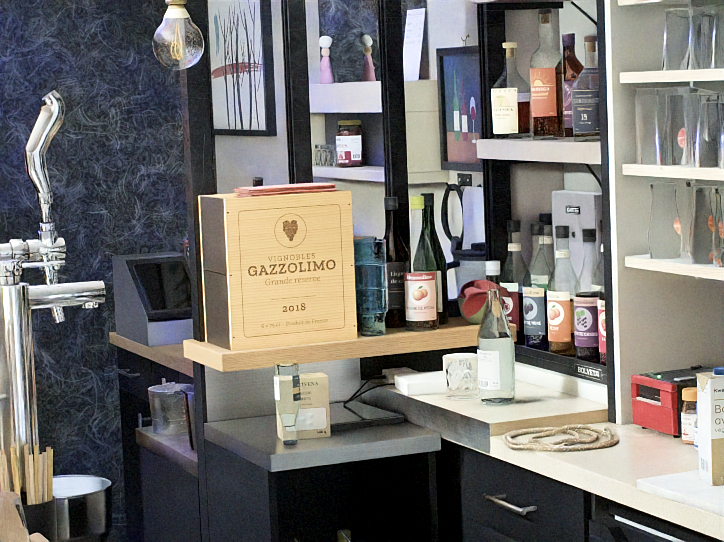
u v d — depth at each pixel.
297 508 4.305
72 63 6.670
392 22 4.304
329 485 4.332
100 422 6.815
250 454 3.914
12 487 2.616
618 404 3.805
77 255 6.732
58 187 6.684
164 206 6.848
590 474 3.379
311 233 4.057
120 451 6.854
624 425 3.803
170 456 4.453
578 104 3.980
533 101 4.188
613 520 3.426
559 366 4.109
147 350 6.335
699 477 3.223
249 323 4.016
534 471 3.579
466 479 3.916
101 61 6.711
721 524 2.998
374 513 4.275
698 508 3.061
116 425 6.840
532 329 4.255
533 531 3.655
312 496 4.317
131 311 6.501
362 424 4.054
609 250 3.786
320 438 3.955
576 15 4.400
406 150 4.352
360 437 3.948
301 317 4.063
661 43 3.770
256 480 3.892
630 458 3.477
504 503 3.668
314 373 3.996
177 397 4.595
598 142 3.917
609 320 3.808
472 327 4.231
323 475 4.324
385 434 3.970
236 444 3.994
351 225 4.093
